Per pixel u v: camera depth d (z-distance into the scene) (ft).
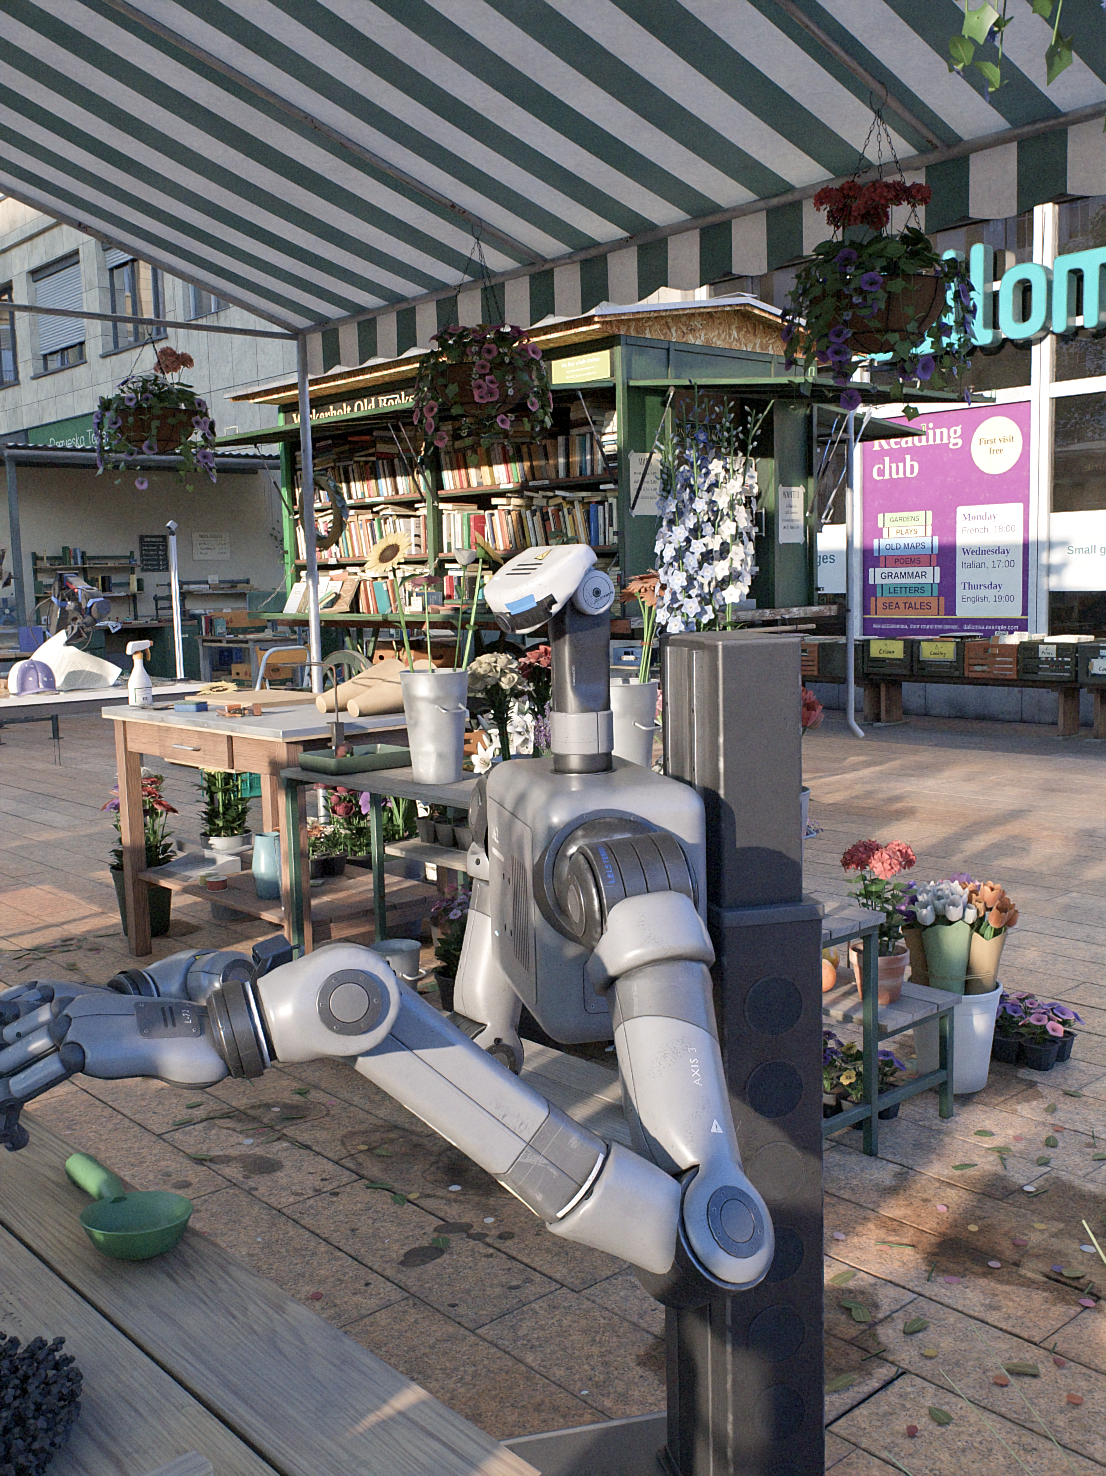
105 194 14.483
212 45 11.271
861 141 10.720
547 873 4.123
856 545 40.898
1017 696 36.739
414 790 10.703
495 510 24.376
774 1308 4.676
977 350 50.638
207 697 15.949
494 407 12.897
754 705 4.474
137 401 16.271
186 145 12.970
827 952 11.081
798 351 24.314
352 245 14.479
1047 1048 11.556
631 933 3.748
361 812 17.310
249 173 13.274
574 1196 3.306
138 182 13.969
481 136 11.710
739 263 12.240
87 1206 3.473
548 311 14.135
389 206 13.456
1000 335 36.596
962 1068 11.127
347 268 15.133
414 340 15.848
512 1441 5.545
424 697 10.847
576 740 4.555
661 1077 3.587
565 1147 3.312
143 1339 3.033
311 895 14.485
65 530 51.433
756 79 10.153
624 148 11.431
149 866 16.737
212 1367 2.916
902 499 39.757
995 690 37.204
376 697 13.864
